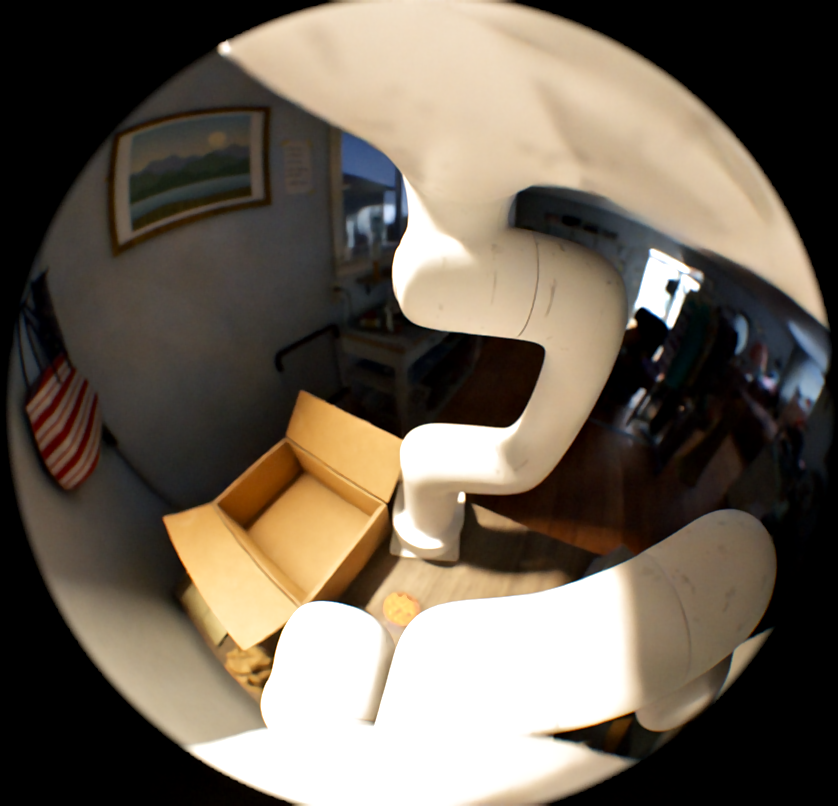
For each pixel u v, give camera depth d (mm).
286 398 1111
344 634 97
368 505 414
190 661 119
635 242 2706
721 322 685
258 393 950
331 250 987
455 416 1986
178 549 202
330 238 946
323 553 390
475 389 2277
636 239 2659
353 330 1149
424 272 121
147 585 182
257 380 924
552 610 66
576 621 54
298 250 837
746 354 1936
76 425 114
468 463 243
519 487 245
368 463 389
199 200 371
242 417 906
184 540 223
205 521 282
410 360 1155
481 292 122
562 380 171
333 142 619
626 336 2075
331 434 422
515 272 114
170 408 583
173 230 358
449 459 245
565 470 1571
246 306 749
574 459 1645
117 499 261
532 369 2619
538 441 214
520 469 236
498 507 1374
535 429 217
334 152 661
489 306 128
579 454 1681
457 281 120
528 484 240
